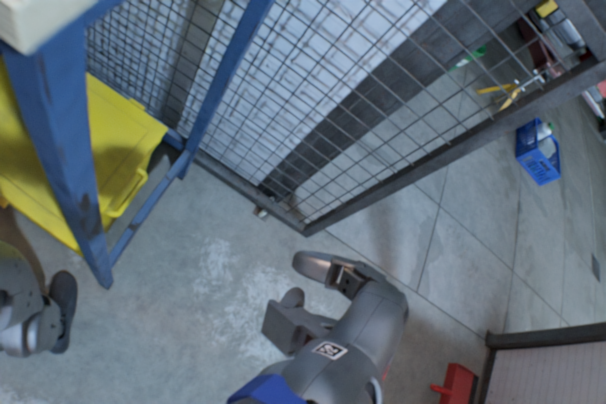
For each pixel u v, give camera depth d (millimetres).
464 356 1348
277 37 628
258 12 478
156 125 716
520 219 1858
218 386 899
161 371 844
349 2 518
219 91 651
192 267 967
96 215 347
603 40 345
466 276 1485
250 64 664
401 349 1212
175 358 871
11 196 538
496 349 1404
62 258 807
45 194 568
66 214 316
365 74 623
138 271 894
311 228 1066
